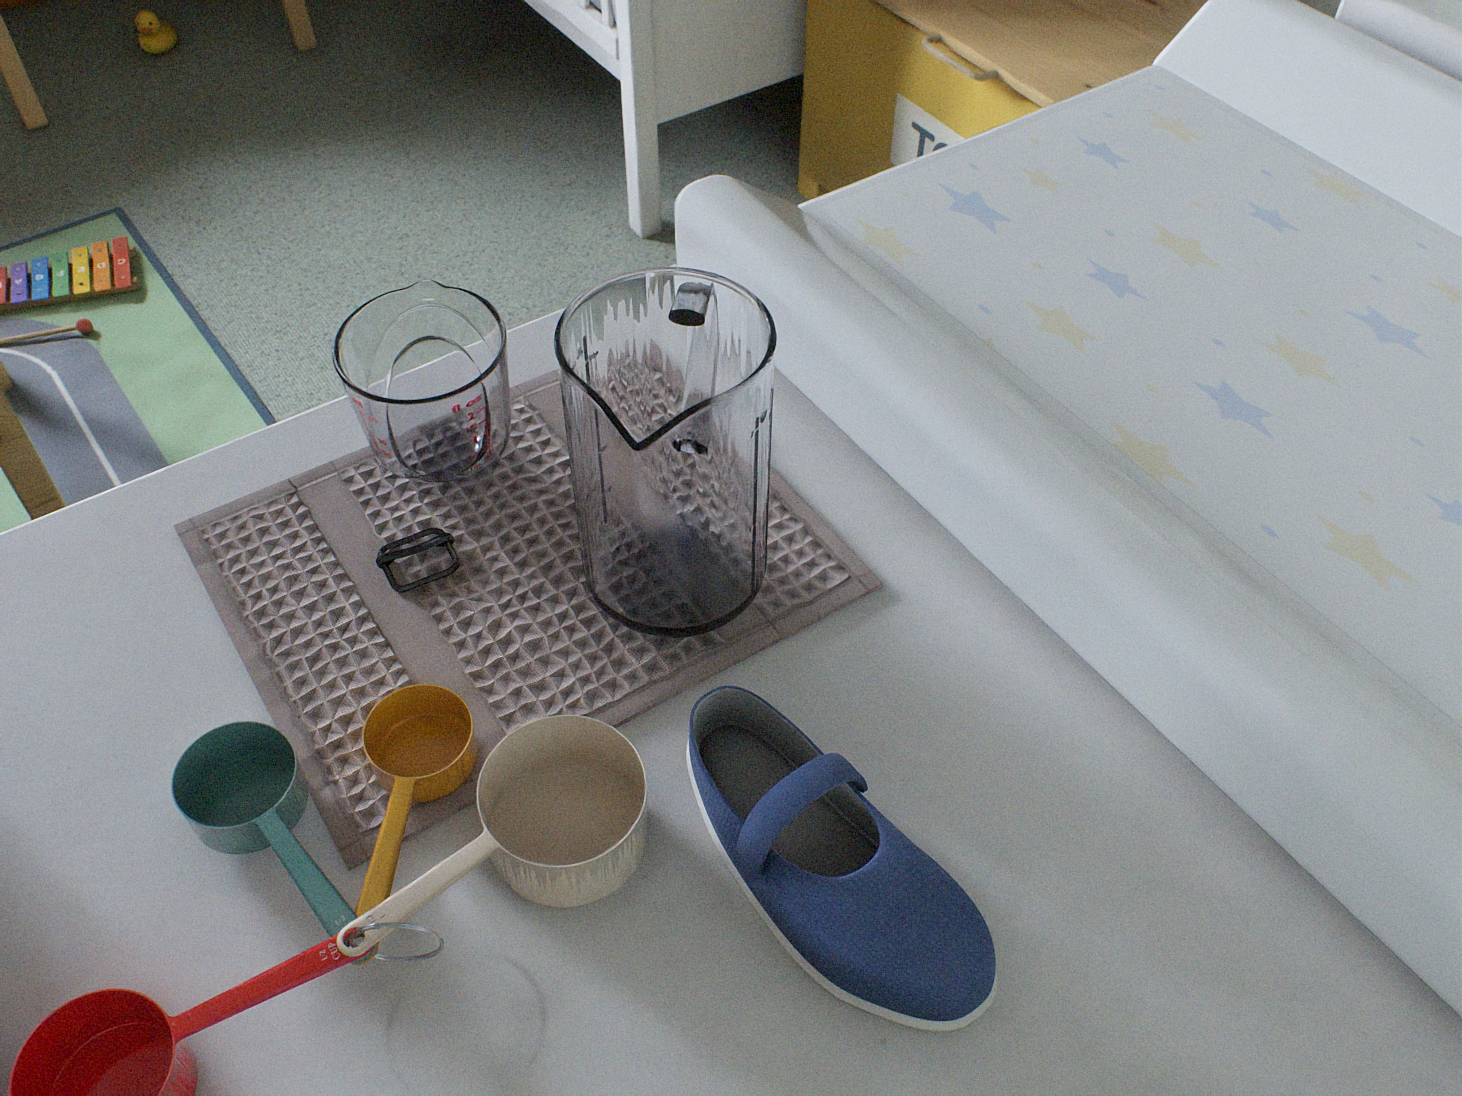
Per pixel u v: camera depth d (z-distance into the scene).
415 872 0.489
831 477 0.627
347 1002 0.456
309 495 0.613
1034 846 0.498
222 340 2.079
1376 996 0.460
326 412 0.655
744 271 0.652
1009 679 0.549
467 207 2.326
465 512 0.606
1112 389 0.637
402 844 0.496
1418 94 0.755
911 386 0.581
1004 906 0.481
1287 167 0.767
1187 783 0.516
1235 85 0.814
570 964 0.465
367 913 0.438
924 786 0.515
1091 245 0.715
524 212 2.317
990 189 0.750
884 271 0.699
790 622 0.565
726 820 0.477
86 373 2.018
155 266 2.197
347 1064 0.442
